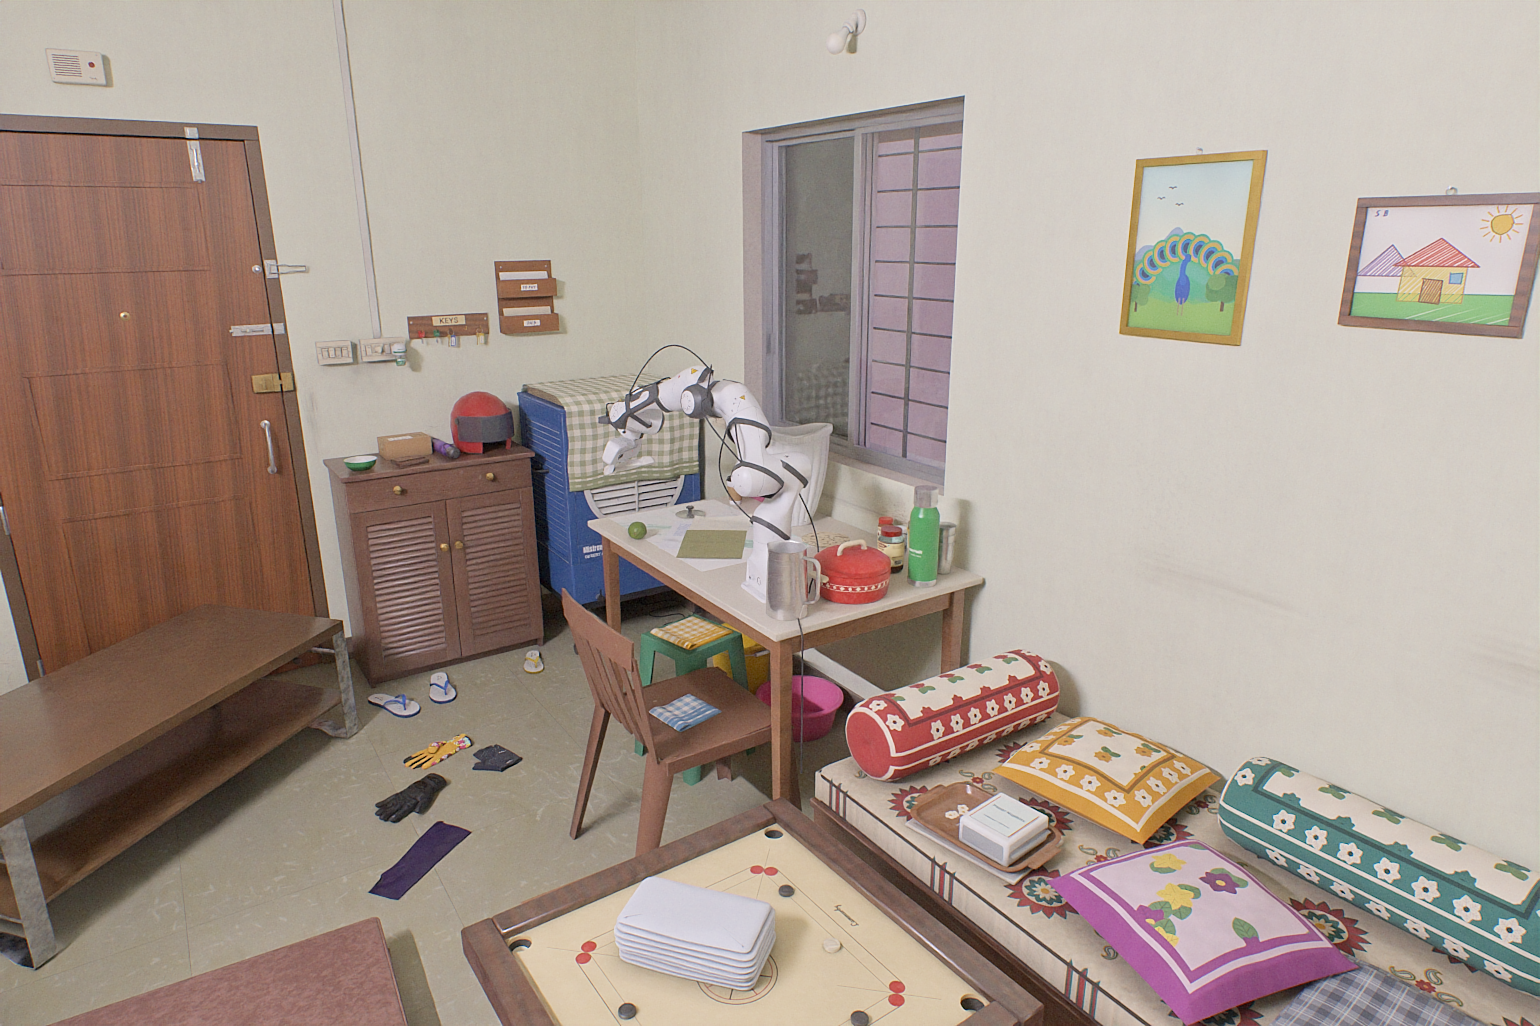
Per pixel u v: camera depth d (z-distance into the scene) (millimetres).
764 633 2462
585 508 3865
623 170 4179
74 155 3128
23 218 3095
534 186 3982
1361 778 1992
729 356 3846
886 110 2912
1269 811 1921
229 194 3392
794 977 1686
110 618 3501
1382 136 1767
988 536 2789
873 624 2670
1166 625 2330
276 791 3069
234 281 3464
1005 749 2425
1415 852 1738
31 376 3200
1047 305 2474
